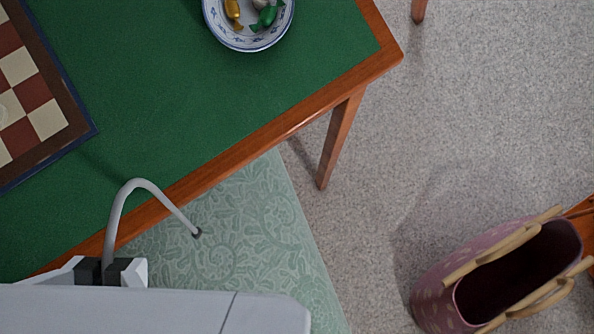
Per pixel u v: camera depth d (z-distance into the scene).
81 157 0.574
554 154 1.342
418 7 1.293
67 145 0.573
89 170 0.572
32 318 0.185
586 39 1.409
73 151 0.575
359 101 0.765
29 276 0.548
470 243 1.174
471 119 1.351
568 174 1.334
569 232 1.094
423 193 1.306
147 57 0.601
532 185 1.324
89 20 0.606
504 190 1.318
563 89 1.379
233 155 0.584
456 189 1.312
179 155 0.580
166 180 0.574
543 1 1.426
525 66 1.387
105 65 0.597
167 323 0.184
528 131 1.352
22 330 0.178
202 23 0.613
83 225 0.560
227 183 0.777
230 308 0.194
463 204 1.306
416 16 1.341
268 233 0.764
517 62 1.388
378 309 1.244
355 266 1.262
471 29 1.402
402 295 1.254
